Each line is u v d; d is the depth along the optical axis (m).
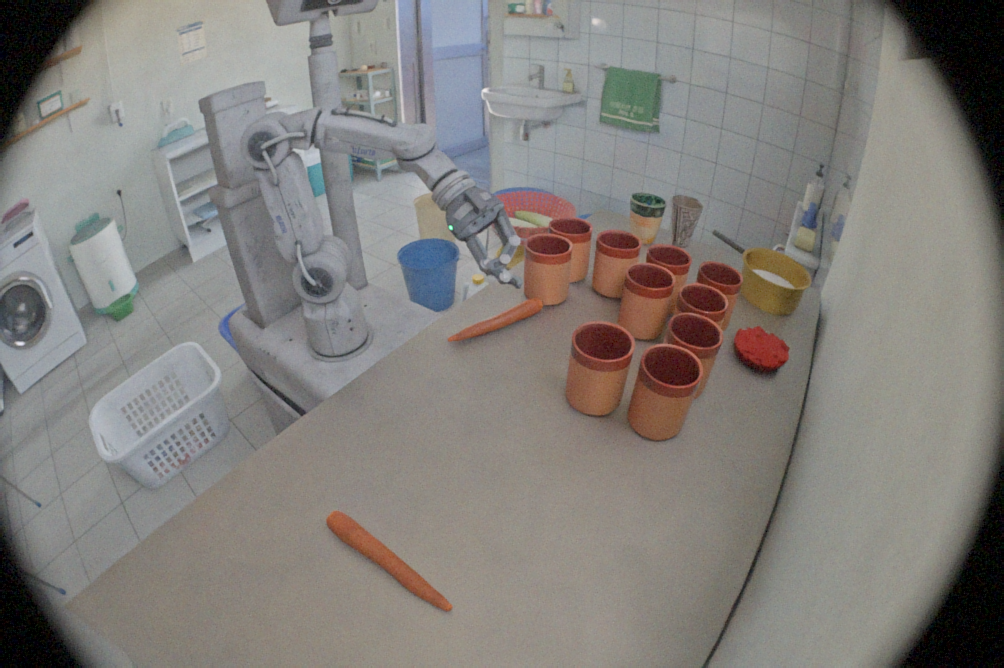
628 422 0.609
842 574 0.201
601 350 0.638
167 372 1.547
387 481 0.541
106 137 2.038
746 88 1.802
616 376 0.571
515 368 0.695
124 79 1.944
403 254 2.123
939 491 0.133
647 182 2.472
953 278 0.186
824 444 0.406
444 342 0.743
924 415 0.184
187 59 2.251
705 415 0.611
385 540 0.479
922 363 0.213
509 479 0.545
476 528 0.493
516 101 2.271
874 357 0.337
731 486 0.516
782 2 1.402
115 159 2.169
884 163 0.470
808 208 1.351
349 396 0.652
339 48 3.198
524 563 0.458
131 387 1.422
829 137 1.643
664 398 0.530
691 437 0.583
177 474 1.411
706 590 0.413
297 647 0.369
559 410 0.629
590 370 0.569
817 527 0.300
